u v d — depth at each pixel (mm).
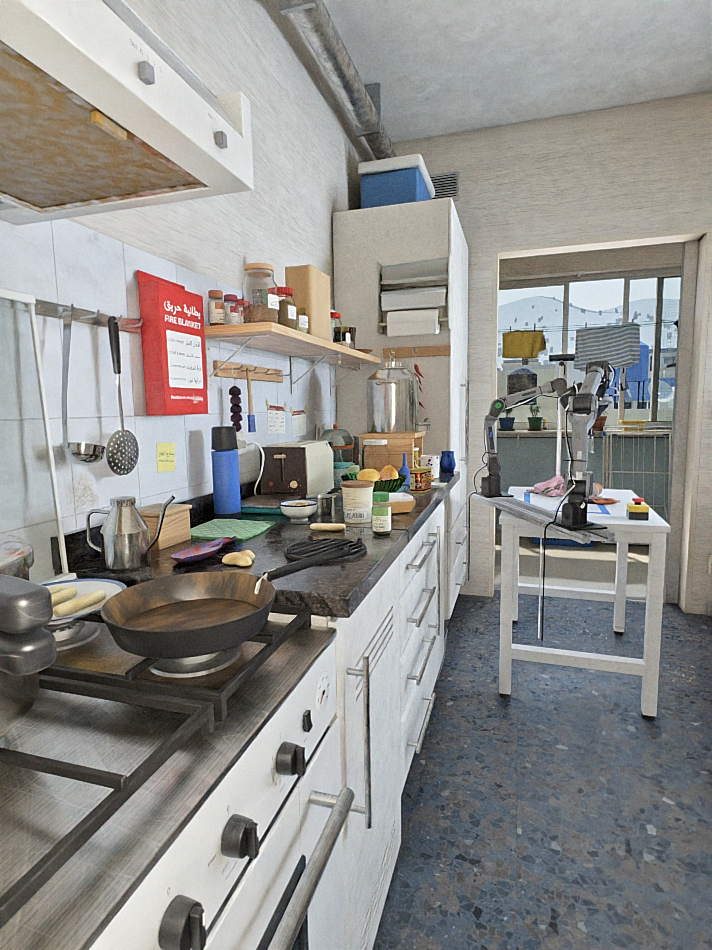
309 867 645
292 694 719
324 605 898
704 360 2907
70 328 1040
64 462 1088
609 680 2350
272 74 1967
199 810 510
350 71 2244
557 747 1898
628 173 2904
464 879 1375
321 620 903
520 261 4807
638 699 2196
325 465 1929
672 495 3158
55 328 1060
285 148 2087
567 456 4890
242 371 1736
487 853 1454
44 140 679
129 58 567
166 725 617
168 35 1390
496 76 2603
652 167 2868
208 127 711
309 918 780
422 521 1559
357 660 1009
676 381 3100
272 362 1996
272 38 1961
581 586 3566
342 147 2743
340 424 2710
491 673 2430
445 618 2672
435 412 2562
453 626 2955
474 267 3194
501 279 4881
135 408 1287
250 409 1737
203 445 1568
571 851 1456
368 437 2266
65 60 519
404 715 1473
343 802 750
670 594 3227
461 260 2835
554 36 2327
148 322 1276
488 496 2417
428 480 1955
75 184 811
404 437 2220
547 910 1287
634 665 2039
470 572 3425
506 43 2367
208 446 1593
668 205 2868
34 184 809
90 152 712
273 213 1997
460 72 2567
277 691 687
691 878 1367
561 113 2944
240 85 1747
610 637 2781
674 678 2357
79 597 845
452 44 2367
